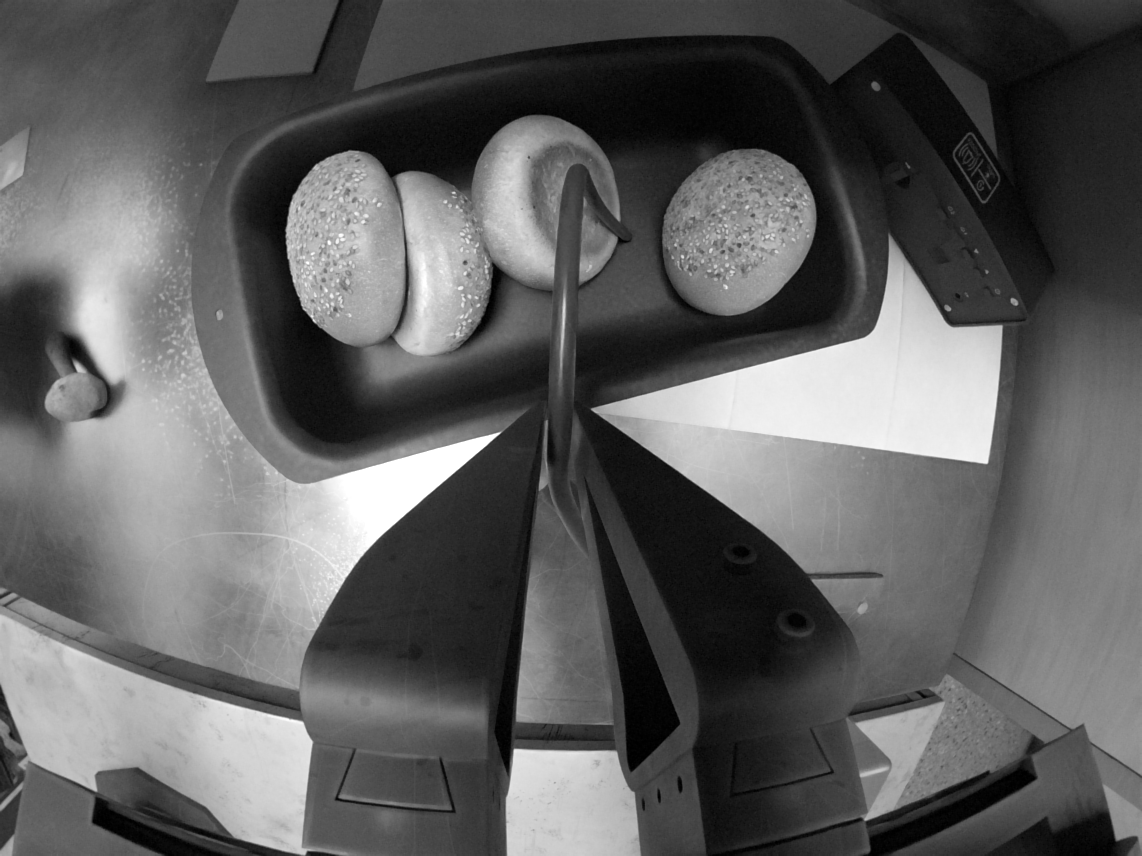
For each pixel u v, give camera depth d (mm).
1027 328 288
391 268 161
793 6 234
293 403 170
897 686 295
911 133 187
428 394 226
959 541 288
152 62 189
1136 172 169
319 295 162
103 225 198
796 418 259
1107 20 142
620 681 80
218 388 153
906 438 271
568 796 369
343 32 207
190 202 207
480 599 55
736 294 193
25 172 180
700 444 254
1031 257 196
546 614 254
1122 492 197
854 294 181
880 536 276
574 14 221
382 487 237
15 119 170
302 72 204
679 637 51
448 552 62
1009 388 282
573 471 248
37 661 291
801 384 258
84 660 300
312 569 236
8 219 181
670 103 201
